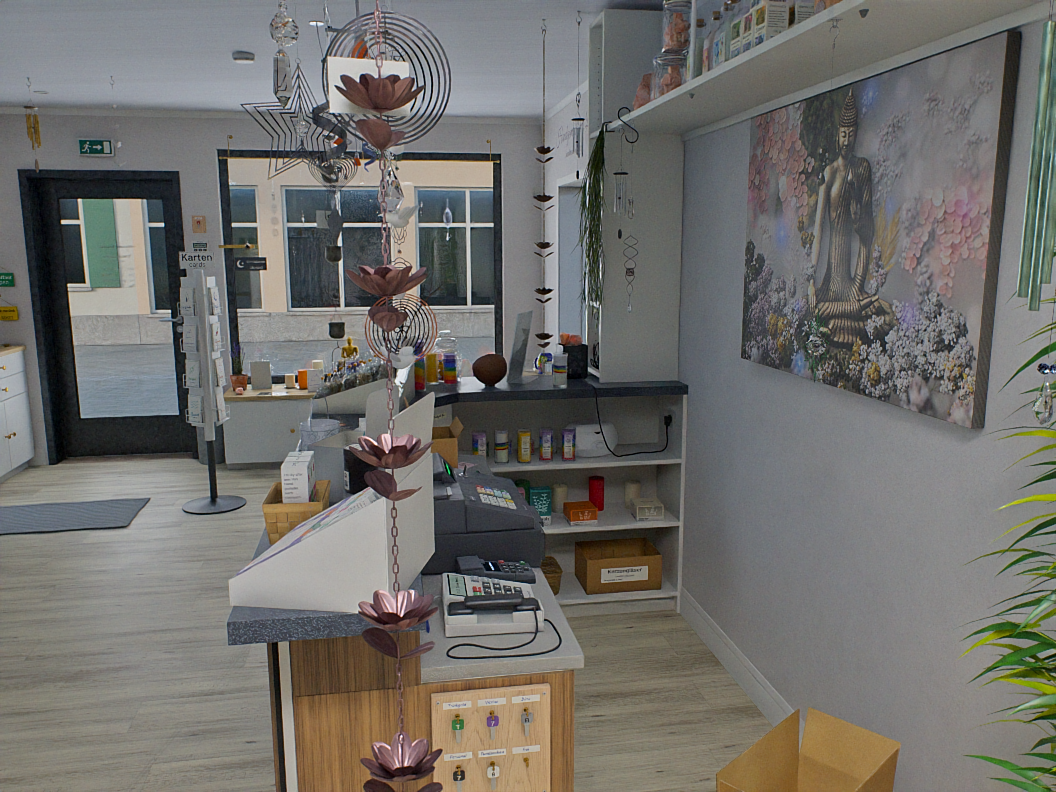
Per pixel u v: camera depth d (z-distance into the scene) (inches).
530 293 268.10
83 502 213.89
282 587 54.62
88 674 128.62
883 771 75.43
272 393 245.22
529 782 65.27
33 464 251.68
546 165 253.50
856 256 88.43
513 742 64.44
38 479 236.75
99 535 190.61
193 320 201.17
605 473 155.90
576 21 139.95
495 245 266.55
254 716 116.97
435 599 74.04
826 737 83.17
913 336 79.42
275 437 244.51
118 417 260.99
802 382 103.57
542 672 64.94
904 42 76.70
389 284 34.18
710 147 129.41
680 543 147.17
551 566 153.58
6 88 206.13
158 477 238.40
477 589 72.62
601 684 125.20
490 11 139.80
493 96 219.37
